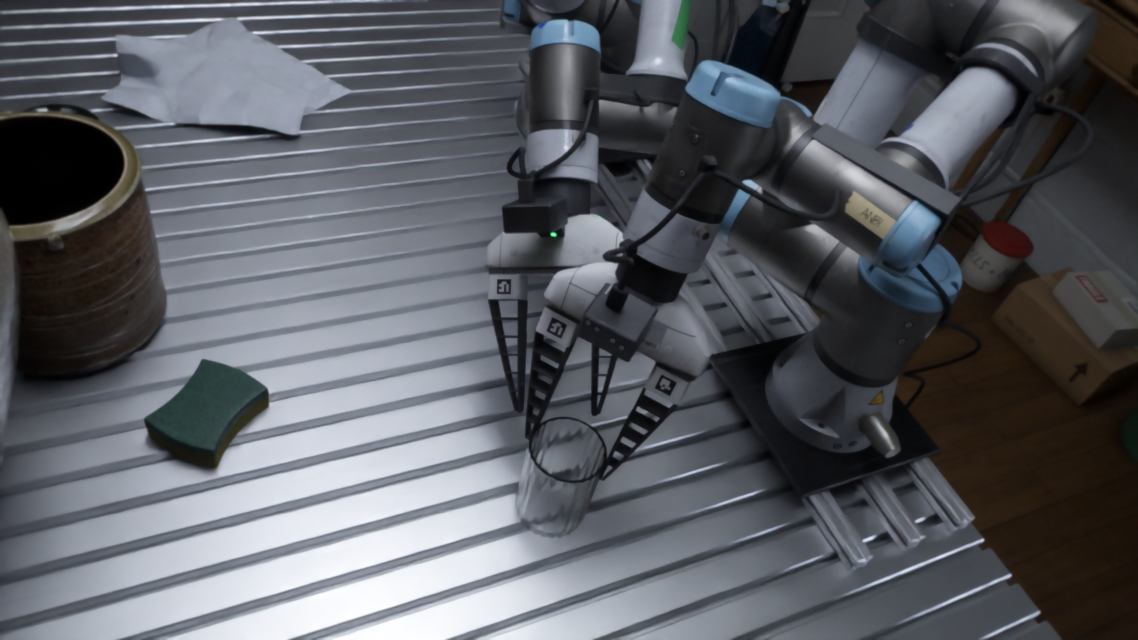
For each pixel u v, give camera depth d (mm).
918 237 596
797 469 841
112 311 756
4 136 755
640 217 622
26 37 1115
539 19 1032
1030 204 2421
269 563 705
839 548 811
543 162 743
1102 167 2235
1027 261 2461
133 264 752
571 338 687
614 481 823
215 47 1170
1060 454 1975
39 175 797
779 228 802
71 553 680
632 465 840
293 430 805
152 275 792
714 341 948
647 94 838
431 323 914
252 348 848
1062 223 2350
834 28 2792
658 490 840
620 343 590
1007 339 2218
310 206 1001
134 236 740
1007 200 2436
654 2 841
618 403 889
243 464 761
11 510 694
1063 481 1920
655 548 783
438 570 729
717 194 598
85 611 653
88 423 759
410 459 797
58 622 643
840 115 761
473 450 817
